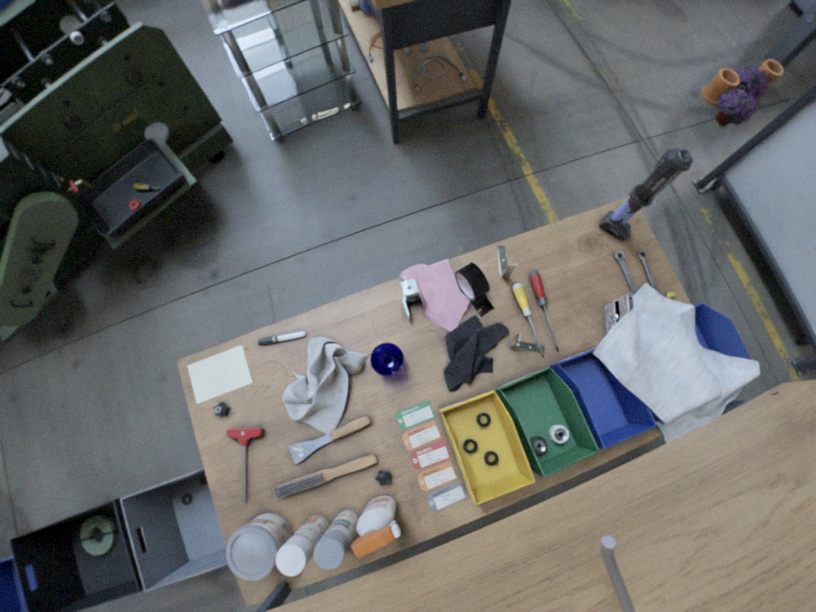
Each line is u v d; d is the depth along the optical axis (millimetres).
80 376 1832
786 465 469
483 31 2345
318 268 1968
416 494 929
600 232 1089
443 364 1001
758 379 1854
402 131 2158
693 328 996
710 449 638
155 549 1478
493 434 957
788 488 418
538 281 1022
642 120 2200
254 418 966
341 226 2021
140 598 1604
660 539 446
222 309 1916
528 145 2144
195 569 1434
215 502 919
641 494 591
